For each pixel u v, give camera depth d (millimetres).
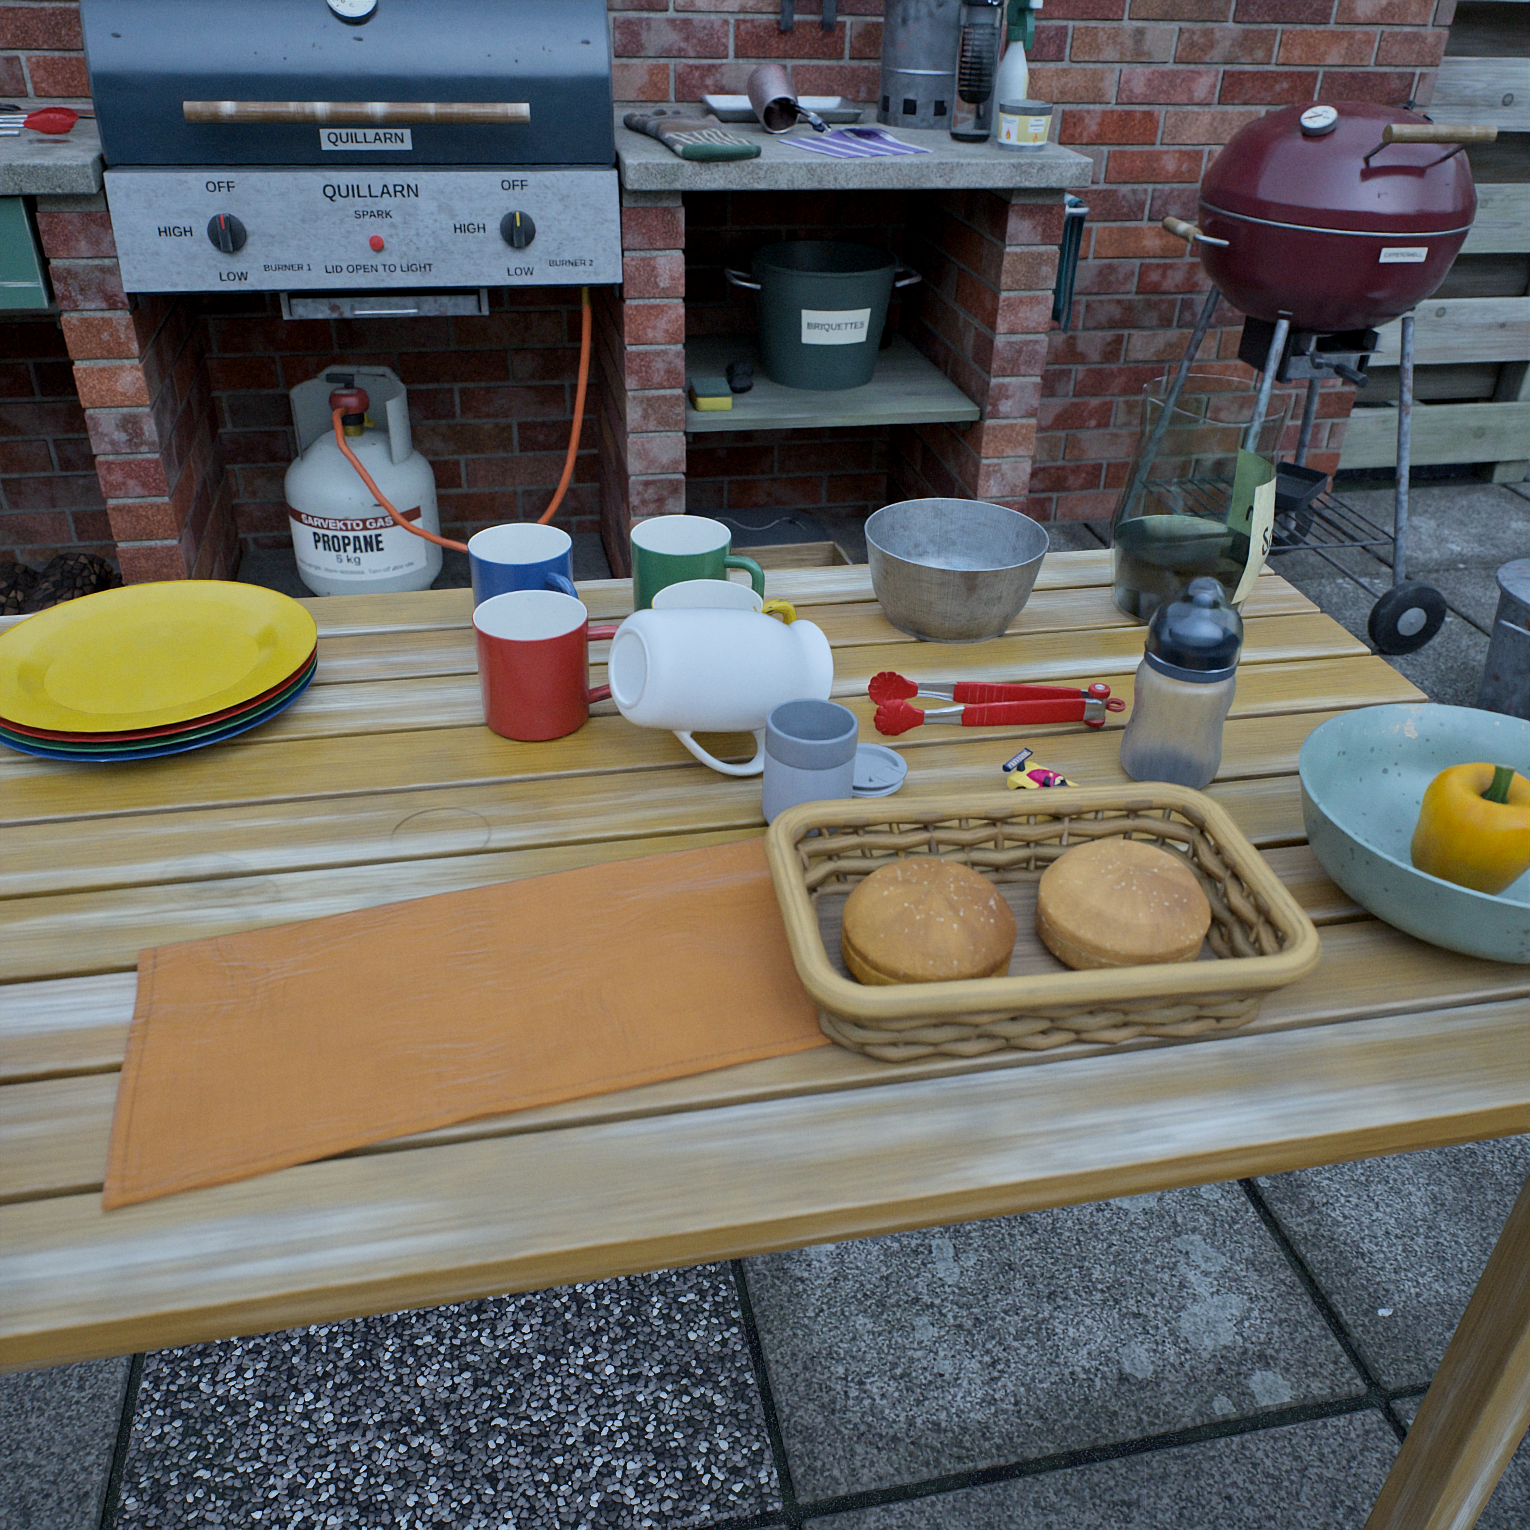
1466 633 2857
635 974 767
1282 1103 702
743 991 756
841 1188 647
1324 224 2321
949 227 2588
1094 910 748
